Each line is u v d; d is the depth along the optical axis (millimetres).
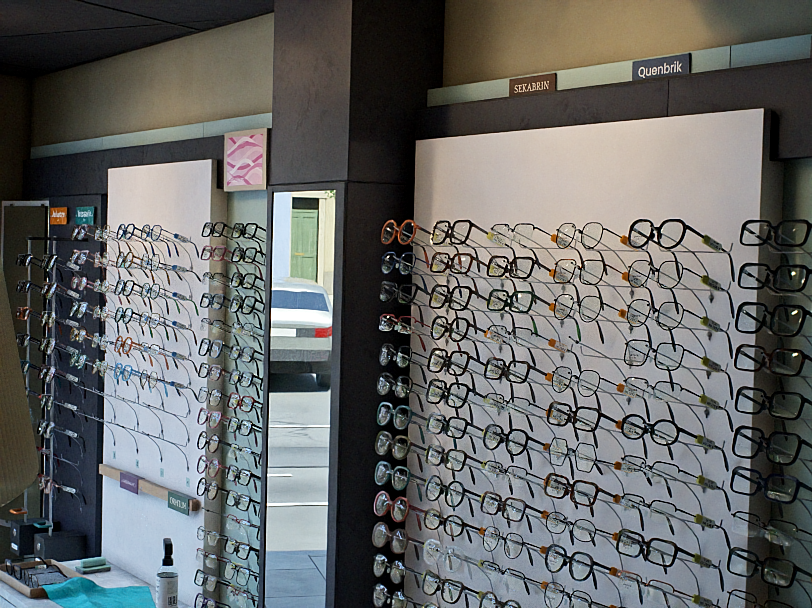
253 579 3737
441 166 2899
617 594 2444
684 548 2306
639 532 2396
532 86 2723
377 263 2987
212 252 3648
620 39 2581
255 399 3727
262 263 3693
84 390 4598
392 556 3048
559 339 2562
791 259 2184
